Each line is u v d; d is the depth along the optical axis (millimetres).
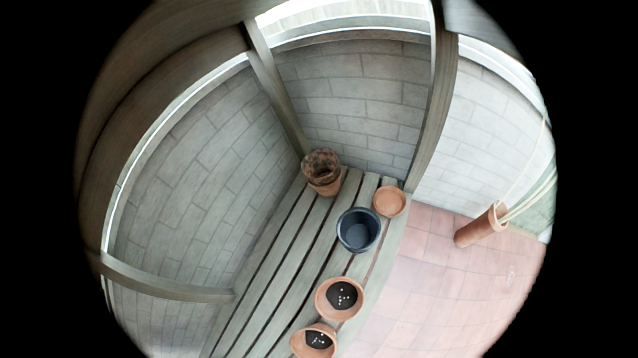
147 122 155
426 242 565
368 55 286
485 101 169
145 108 139
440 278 440
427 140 310
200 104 317
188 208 363
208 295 335
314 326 284
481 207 423
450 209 584
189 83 207
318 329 265
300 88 483
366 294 376
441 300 372
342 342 289
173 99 191
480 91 164
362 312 342
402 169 578
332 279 341
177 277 316
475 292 287
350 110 475
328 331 266
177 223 331
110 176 91
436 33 104
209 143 386
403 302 448
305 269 474
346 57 318
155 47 58
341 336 305
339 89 423
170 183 298
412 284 482
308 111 567
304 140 630
